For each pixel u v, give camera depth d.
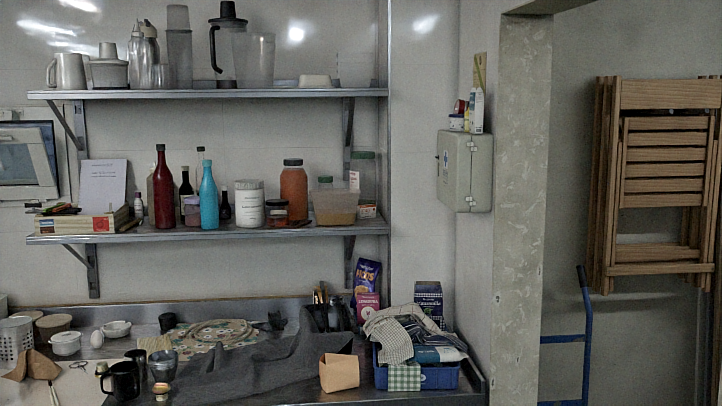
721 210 2.475
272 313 2.389
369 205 2.316
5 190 2.313
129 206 2.410
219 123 2.390
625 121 2.368
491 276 1.841
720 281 2.500
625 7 2.469
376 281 2.559
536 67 1.730
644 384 2.762
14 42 2.270
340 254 2.525
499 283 1.827
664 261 2.532
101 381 1.814
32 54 2.283
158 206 2.145
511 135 1.756
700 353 2.644
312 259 2.517
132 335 2.354
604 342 2.708
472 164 1.788
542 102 1.748
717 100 2.394
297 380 1.965
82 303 2.455
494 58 1.763
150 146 2.379
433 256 2.277
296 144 2.433
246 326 2.394
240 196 2.155
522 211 1.797
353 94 2.095
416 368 1.886
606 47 2.489
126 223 2.267
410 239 2.257
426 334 2.051
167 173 2.142
